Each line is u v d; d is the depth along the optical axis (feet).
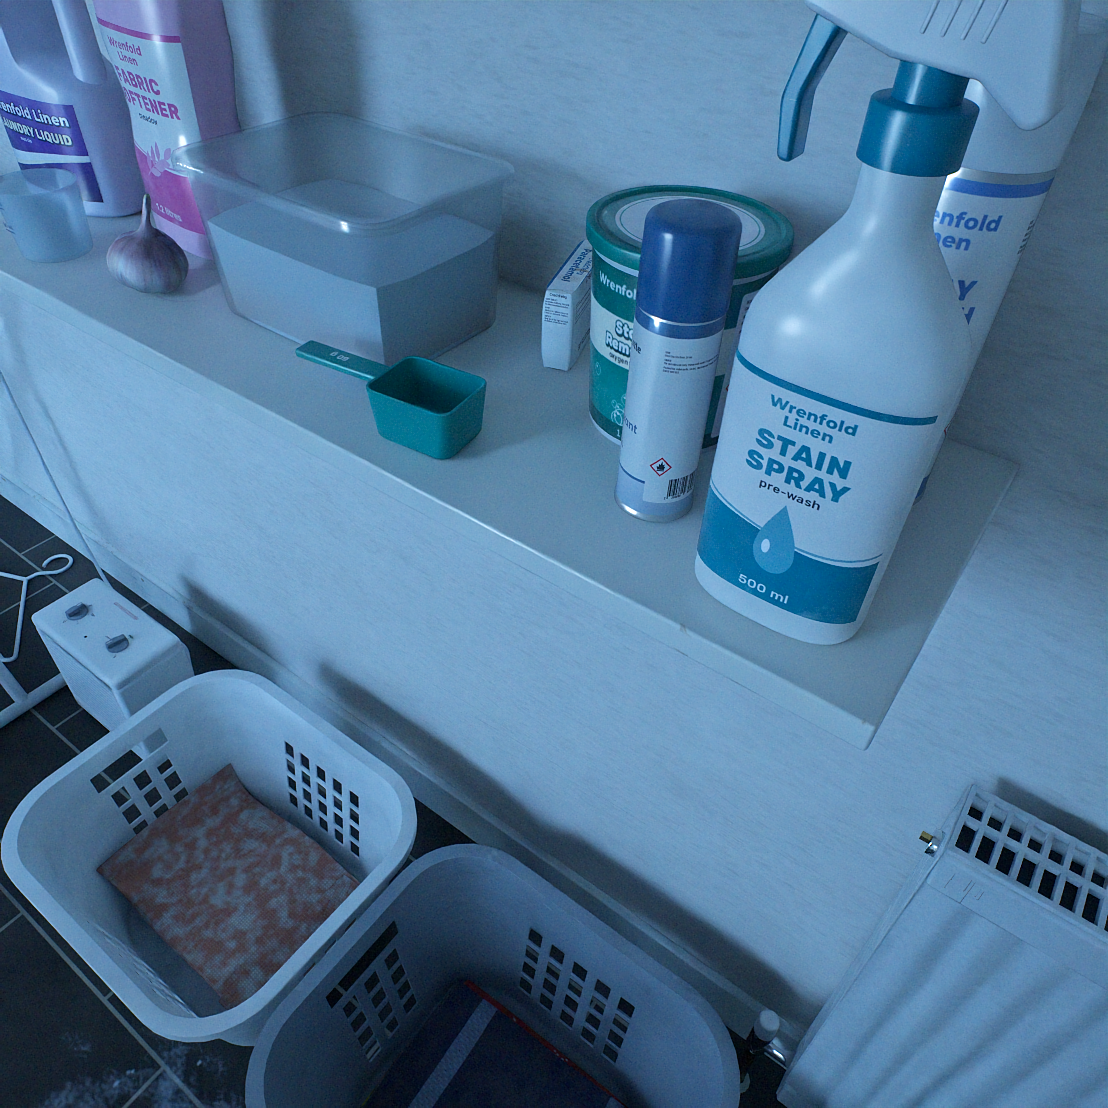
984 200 1.189
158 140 2.101
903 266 0.950
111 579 5.723
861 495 1.102
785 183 1.682
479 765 3.963
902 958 2.265
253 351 1.917
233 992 3.662
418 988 3.650
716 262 1.202
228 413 3.591
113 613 4.454
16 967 3.860
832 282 0.994
